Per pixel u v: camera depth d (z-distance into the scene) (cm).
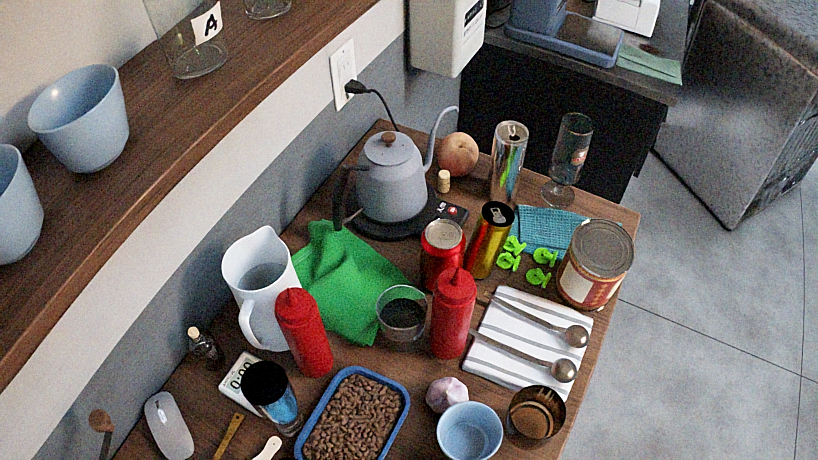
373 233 89.3
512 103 149.4
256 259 74.0
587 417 158.2
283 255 72.1
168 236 65.0
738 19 155.8
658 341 174.1
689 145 207.6
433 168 101.1
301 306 62.4
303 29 49.2
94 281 54.6
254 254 72.9
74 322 53.0
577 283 76.5
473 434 69.2
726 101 178.2
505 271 86.5
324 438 68.0
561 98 139.5
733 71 168.6
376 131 107.8
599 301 78.6
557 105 141.9
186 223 67.6
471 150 94.9
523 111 149.6
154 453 66.5
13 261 31.6
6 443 46.5
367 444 67.4
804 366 162.8
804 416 150.4
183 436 66.9
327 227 88.1
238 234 80.3
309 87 82.7
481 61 143.6
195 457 66.7
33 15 35.2
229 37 49.0
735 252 197.8
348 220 87.6
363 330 76.8
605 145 143.3
